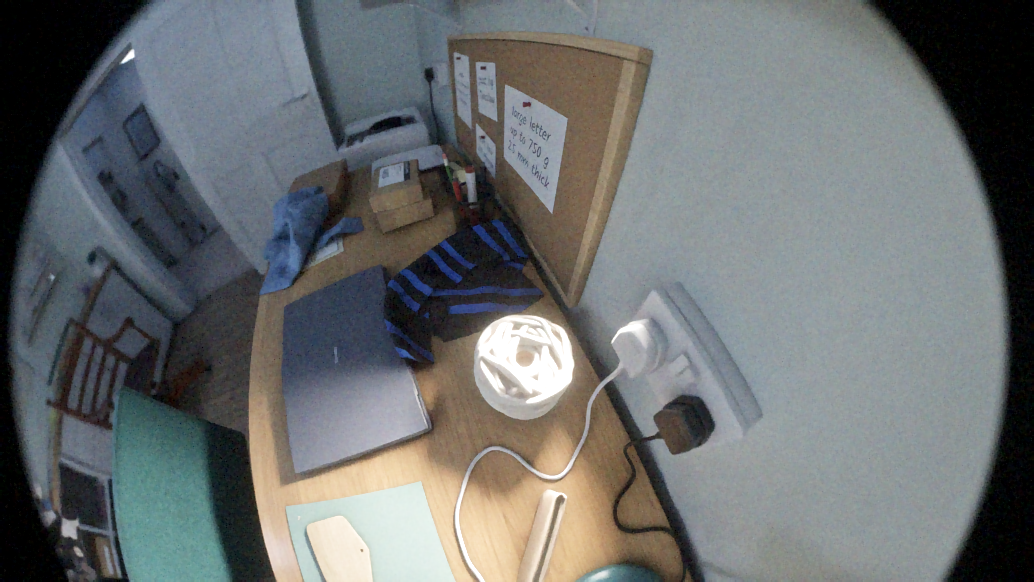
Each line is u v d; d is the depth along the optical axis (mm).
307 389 356
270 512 276
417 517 299
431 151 716
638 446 388
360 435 329
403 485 318
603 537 289
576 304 440
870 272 63
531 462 339
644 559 269
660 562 264
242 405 1060
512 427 361
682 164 169
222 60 337
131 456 166
